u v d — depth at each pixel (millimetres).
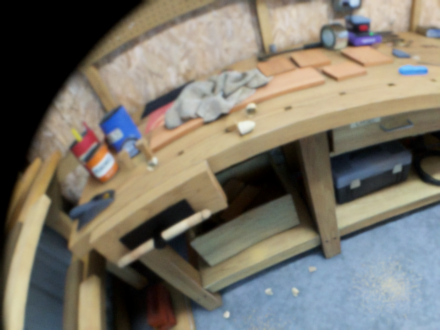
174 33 535
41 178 420
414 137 1474
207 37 628
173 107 564
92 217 461
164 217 530
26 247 310
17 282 270
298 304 1332
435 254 1444
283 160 1440
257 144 562
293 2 645
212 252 1076
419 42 844
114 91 575
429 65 719
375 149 1180
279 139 581
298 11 693
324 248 1322
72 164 547
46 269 670
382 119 753
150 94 698
